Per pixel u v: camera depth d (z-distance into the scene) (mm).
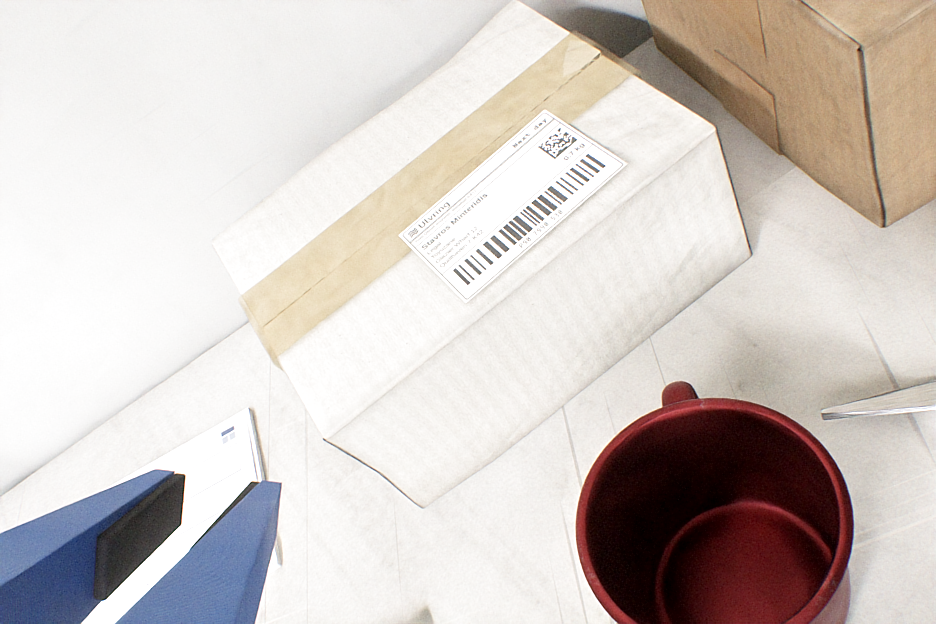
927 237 404
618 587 315
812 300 412
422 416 390
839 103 370
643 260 401
